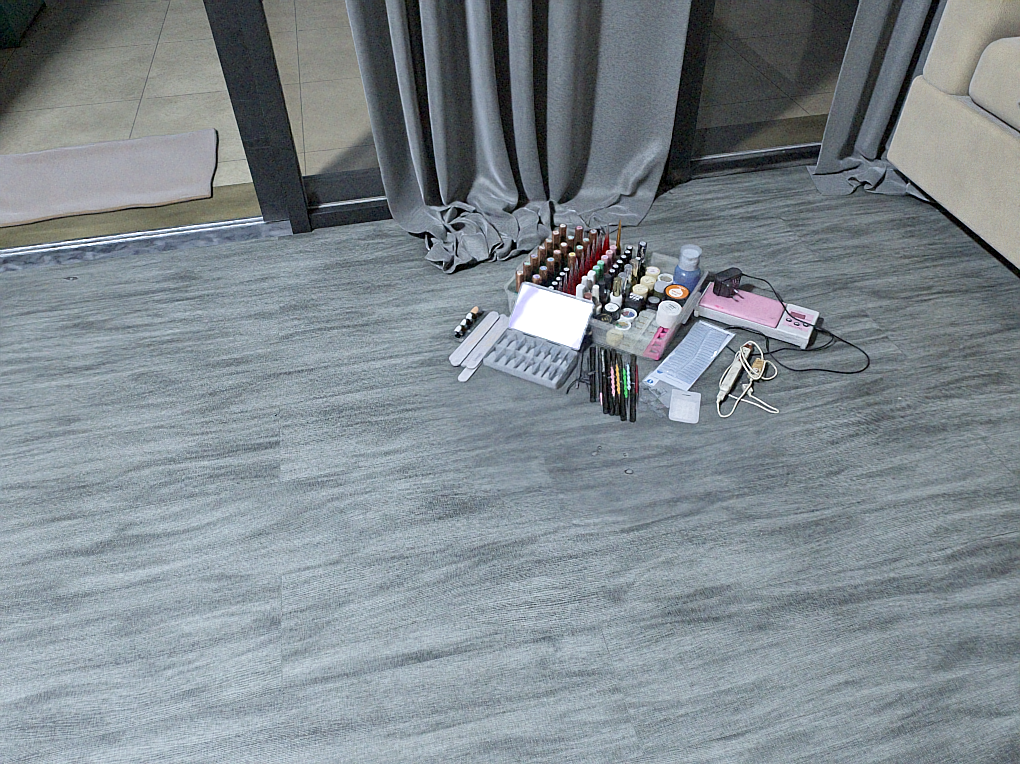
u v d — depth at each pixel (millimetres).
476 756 984
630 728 1007
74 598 1156
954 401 1436
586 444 1365
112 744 1000
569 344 1526
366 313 1647
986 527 1230
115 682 1060
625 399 1449
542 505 1272
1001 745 986
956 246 1805
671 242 1831
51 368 1530
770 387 1468
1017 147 1565
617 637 1100
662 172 1926
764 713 1019
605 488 1294
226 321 1632
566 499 1280
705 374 1497
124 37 2859
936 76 1748
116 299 1693
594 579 1169
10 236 1880
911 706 1024
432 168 1850
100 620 1129
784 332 1541
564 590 1156
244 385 1489
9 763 984
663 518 1250
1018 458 1334
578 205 1954
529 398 1453
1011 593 1144
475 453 1356
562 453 1353
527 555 1202
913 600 1138
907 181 2016
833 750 984
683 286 1614
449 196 1842
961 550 1199
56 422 1422
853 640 1093
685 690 1043
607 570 1180
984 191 1662
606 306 1600
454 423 1409
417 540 1224
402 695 1042
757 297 1612
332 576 1178
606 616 1124
